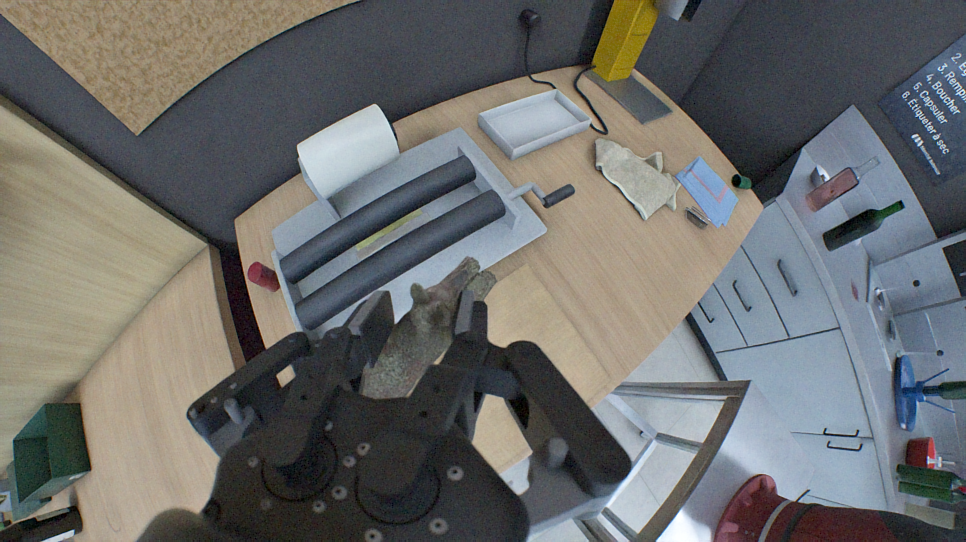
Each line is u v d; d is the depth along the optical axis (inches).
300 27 9.44
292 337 3.73
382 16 11.71
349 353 3.79
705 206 19.12
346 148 11.65
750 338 35.94
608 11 18.54
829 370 21.22
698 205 19.17
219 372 12.92
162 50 5.02
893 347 15.84
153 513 7.85
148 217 9.85
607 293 16.26
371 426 2.55
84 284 7.43
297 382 2.71
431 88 19.17
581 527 18.13
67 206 4.70
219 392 2.51
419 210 16.15
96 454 7.78
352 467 2.07
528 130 19.80
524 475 42.38
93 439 8.16
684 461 43.08
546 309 15.58
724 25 26.38
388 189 16.69
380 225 14.52
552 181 18.52
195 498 9.46
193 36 5.71
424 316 4.61
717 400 18.14
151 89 5.82
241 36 7.50
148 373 11.74
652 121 22.00
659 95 23.90
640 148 20.48
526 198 17.93
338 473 1.98
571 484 2.16
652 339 15.51
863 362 15.47
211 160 11.85
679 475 42.06
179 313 13.68
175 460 10.09
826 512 5.57
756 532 8.68
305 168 11.09
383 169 17.16
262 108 12.01
